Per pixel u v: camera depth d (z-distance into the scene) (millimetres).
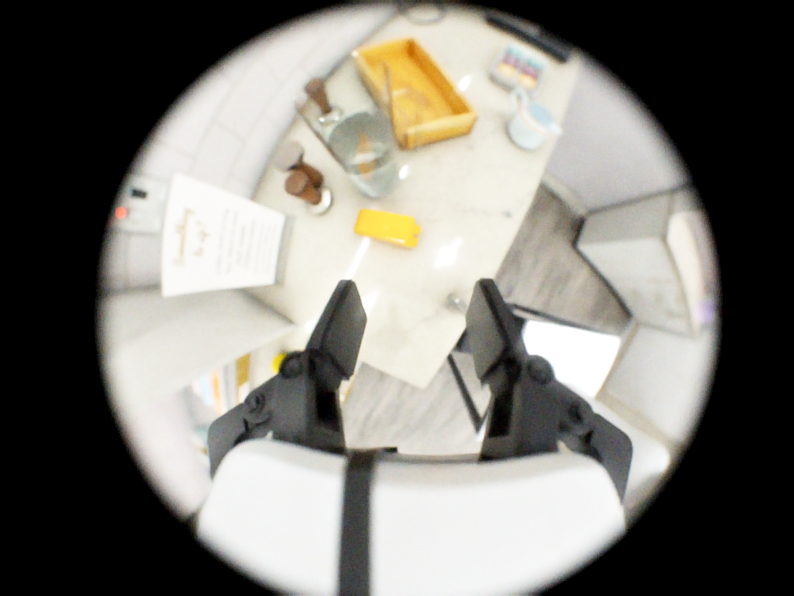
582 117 397
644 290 744
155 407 162
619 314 1193
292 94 187
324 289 318
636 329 1092
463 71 201
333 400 59
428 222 288
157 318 121
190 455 256
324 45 137
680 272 383
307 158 260
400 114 229
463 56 186
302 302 325
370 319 329
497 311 56
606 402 446
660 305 682
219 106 103
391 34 167
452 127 216
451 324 327
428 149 256
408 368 349
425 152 258
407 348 339
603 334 377
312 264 308
